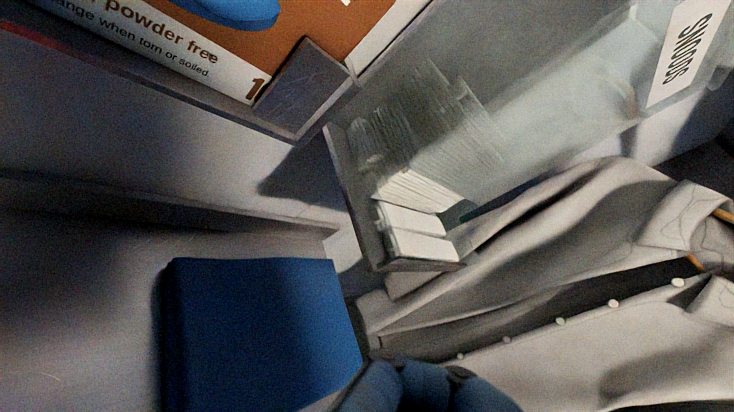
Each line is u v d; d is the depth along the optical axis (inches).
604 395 19.81
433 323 30.53
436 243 14.44
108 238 14.58
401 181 12.58
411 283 30.22
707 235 18.89
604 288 21.57
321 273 21.28
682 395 17.25
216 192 16.57
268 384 14.62
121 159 12.58
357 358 19.75
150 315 14.33
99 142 11.53
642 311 19.25
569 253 23.28
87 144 11.46
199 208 16.50
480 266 26.07
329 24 7.00
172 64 6.79
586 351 21.12
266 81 7.87
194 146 13.10
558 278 22.47
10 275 11.58
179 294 13.72
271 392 14.53
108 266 14.03
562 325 21.92
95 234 14.27
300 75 7.64
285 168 16.42
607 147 27.71
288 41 7.08
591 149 27.00
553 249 24.42
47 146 11.04
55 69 8.85
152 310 14.49
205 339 13.53
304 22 6.79
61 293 12.40
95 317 12.82
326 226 24.16
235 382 13.57
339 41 7.45
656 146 31.60
